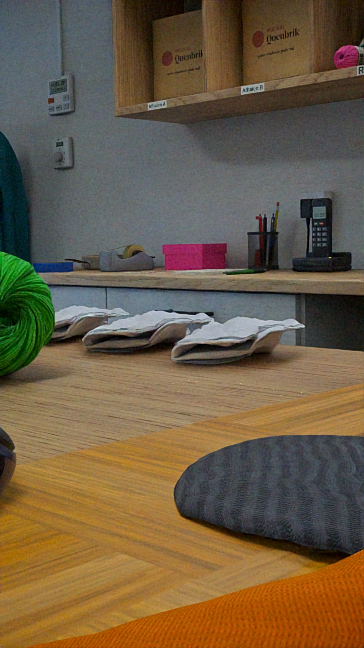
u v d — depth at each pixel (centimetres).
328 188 227.2
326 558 19.1
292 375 44.7
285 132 235.2
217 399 38.6
